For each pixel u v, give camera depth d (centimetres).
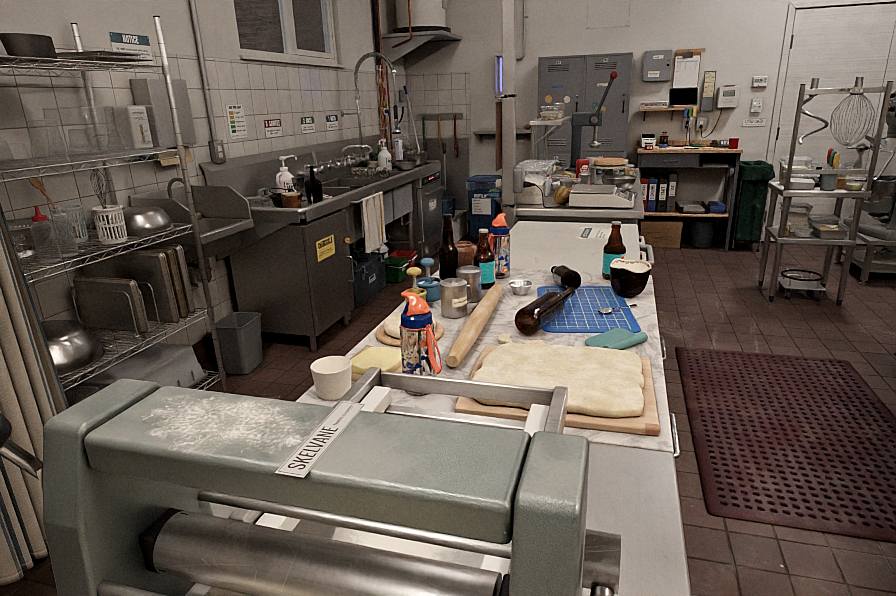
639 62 554.3
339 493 42.0
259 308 351.5
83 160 209.4
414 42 545.2
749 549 191.5
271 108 391.1
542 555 38.0
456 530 40.0
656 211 563.7
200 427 48.8
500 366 115.3
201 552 52.9
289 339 374.9
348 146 462.1
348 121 500.3
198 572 52.8
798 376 302.6
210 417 50.3
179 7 306.3
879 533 195.2
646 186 555.4
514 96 270.4
